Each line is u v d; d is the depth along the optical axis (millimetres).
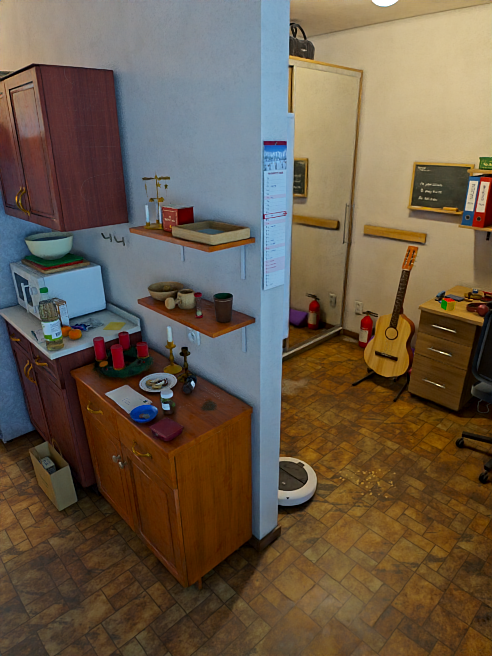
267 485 1888
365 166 3575
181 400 1732
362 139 3522
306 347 3920
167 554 1782
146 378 1866
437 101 3016
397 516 2166
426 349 2963
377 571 1882
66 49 2000
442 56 2902
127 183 1932
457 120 2959
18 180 1998
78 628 1655
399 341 3161
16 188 2070
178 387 1825
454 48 2832
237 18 1228
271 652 1574
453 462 2528
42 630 1644
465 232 3144
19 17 2284
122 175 1894
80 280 2235
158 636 1631
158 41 1507
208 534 1740
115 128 1810
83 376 1916
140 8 1526
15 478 2435
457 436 2753
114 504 2109
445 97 2970
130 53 1645
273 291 1541
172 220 1505
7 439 2700
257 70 1232
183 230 1402
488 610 1696
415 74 3068
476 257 3138
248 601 1764
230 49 1281
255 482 1865
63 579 1854
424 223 3351
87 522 2149
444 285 3376
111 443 1884
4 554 1966
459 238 3188
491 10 2610
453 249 3245
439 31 2866
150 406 1656
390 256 3648
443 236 3272
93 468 2235
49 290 2137
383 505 2236
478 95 2816
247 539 1961
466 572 1861
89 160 1774
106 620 1687
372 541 2030
